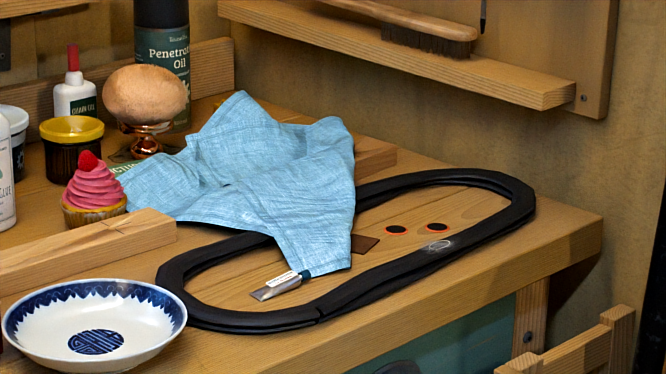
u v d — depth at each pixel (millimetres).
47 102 1643
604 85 1443
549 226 1446
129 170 1482
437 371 1387
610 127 1466
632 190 1466
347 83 1726
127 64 1712
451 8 1555
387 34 1616
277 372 1168
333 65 1736
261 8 1714
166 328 1183
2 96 1596
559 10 1452
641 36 1411
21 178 1531
